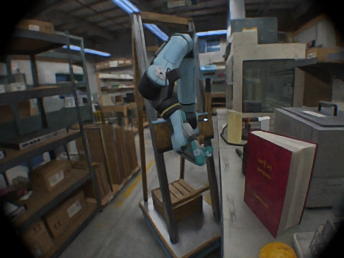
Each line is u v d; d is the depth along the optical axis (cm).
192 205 138.0
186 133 38.6
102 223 156.7
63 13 436.4
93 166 184.0
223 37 627.0
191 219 135.3
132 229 148.9
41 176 122.5
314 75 102.0
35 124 170.0
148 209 150.4
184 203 133.0
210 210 143.7
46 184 123.3
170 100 41.1
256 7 519.9
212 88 687.1
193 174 239.3
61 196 125.2
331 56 60.9
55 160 150.2
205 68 107.5
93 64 753.7
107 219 162.1
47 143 115.4
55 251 112.4
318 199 39.1
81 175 152.7
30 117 164.1
